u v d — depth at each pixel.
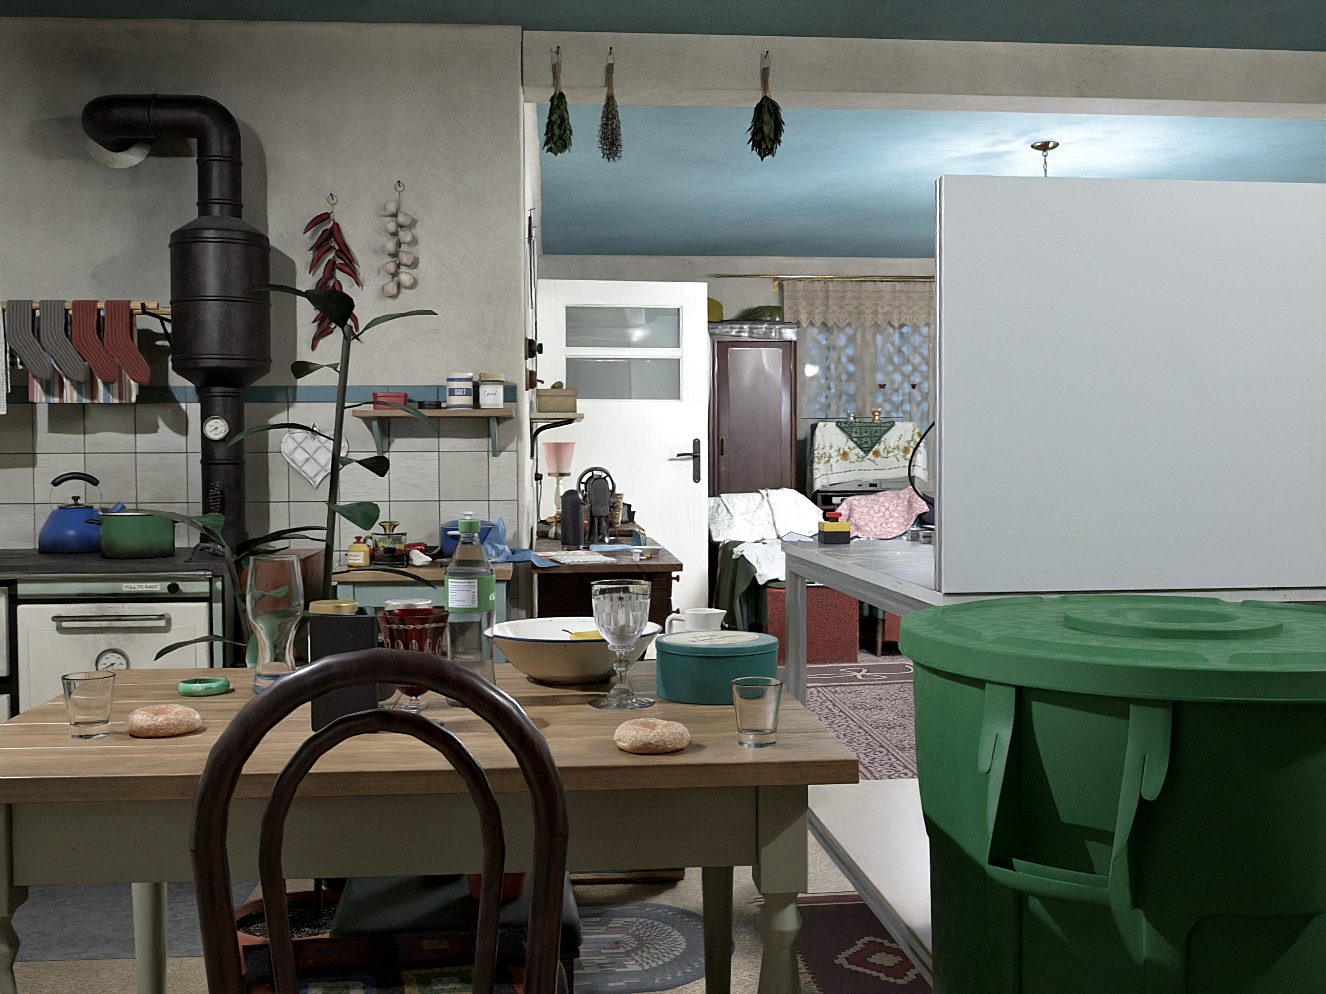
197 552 3.259
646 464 6.822
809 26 3.909
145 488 3.868
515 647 1.827
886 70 4.024
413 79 3.906
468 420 3.942
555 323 6.711
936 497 2.113
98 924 2.978
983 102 4.136
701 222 7.189
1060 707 1.432
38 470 3.841
